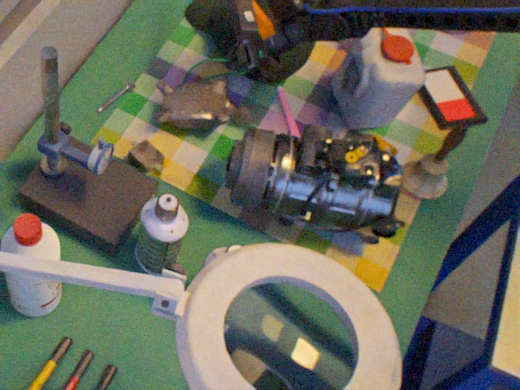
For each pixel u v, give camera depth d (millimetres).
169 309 723
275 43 1231
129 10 1532
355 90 1269
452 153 1314
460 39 1458
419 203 1261
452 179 1285
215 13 1453
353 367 697
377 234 1142
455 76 1383
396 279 1187
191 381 693
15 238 1009
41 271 785
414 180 1263
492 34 1462
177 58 1456
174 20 1513
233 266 744
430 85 1373
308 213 1141
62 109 1397
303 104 1384
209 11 1482
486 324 2012
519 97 2426
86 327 1161
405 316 1153
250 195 1149
